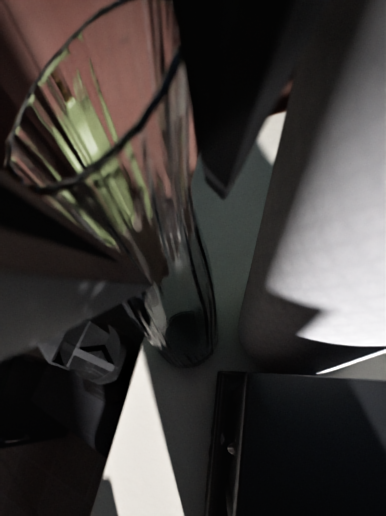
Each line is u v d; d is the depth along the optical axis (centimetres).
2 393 71.7
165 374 24.6
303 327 10.7
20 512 124.3
